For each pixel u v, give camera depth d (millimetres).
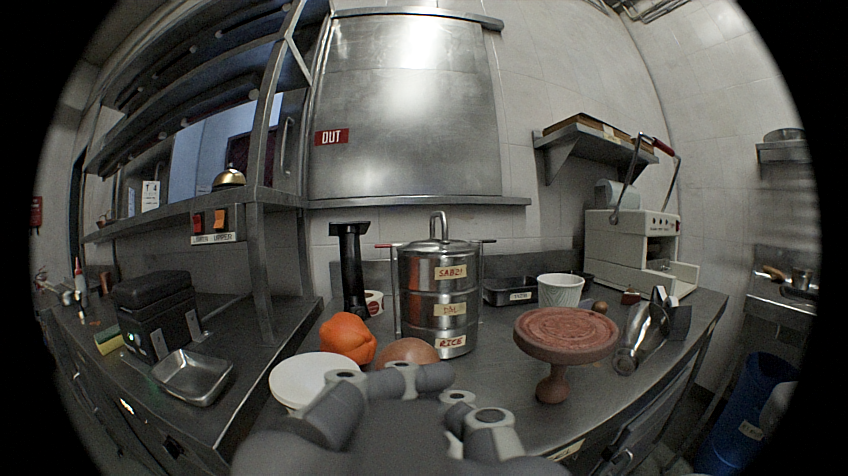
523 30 680
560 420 184
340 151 622
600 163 786
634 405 168
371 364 332
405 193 660
